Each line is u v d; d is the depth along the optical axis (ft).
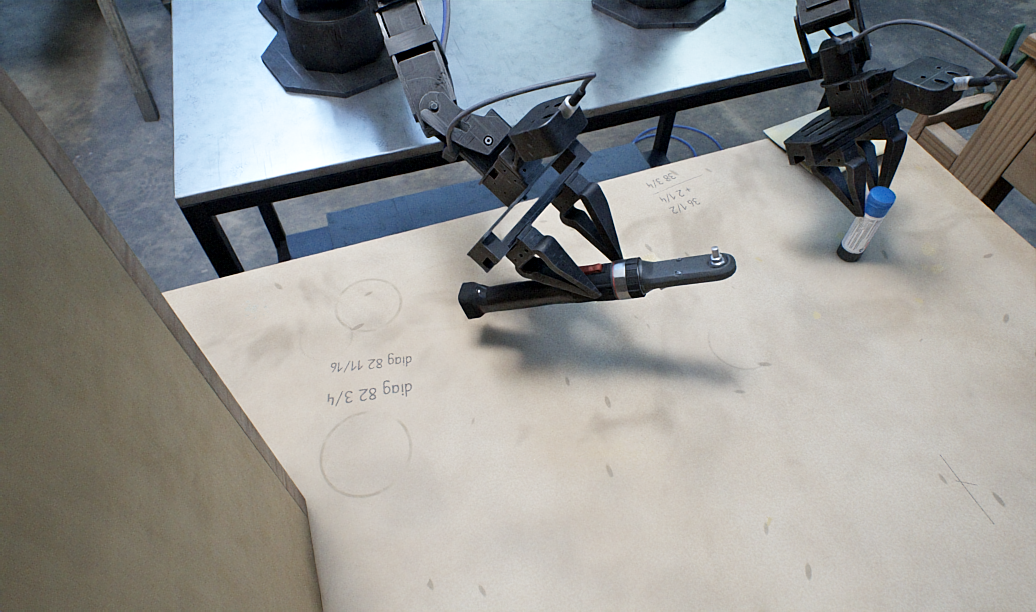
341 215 4.475
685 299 2.379
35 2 8.190
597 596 1.775
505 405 2.123
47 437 0.673
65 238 0.839
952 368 2.196
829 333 2.285
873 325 2.304
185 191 2.549
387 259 2.506
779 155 2.846
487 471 1.989
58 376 0.728
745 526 1.886
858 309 2.346
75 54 7.521
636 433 2.061
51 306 0.755
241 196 2.627
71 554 0.659
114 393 0.858
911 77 1.896
